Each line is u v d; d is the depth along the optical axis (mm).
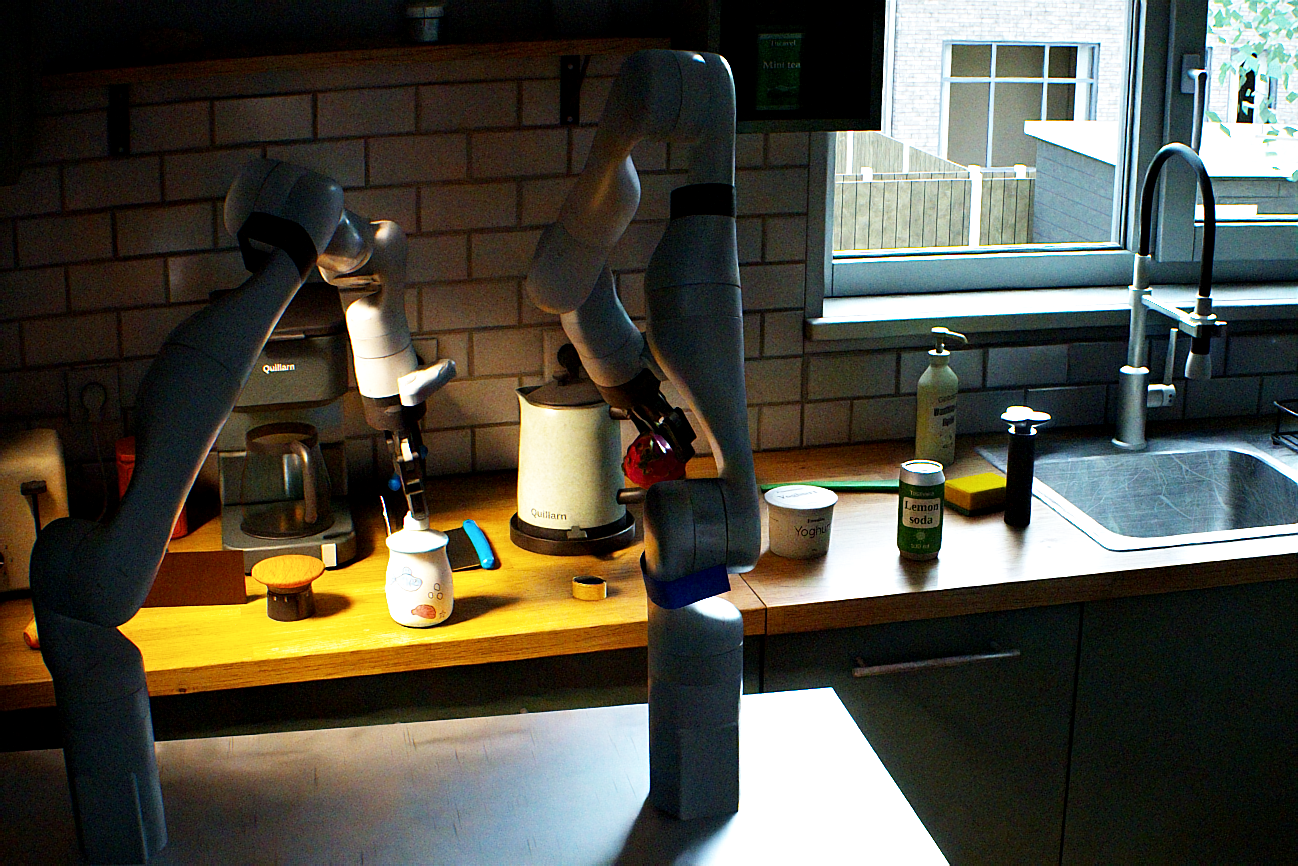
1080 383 3212
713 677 1857
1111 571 2621
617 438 2610
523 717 2101
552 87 2735
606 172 1896
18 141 2243
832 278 3135
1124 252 3304
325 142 2647
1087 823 2779
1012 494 2759
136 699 1716
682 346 1808
